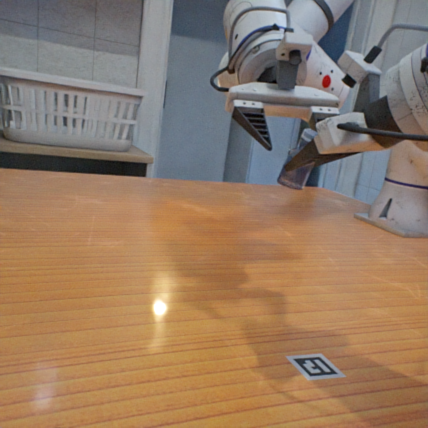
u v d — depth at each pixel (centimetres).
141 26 210.9
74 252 88.6
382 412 54.5
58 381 51.9
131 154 188.5
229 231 115.7
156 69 218.0
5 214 105.5
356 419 52.6
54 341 59.2
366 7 254.6
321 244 115.6
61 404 48.6
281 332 68.9
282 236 117.7
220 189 165.0
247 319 71.3
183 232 109.8
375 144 56.5
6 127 176.8
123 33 210.4
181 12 376.0
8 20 194.4
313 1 97.3
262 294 81.1
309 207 155.6
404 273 102.9
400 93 50.1
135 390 51.9
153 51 215.6
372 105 54.9
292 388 56.1
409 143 135.4
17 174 144.6
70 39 203.6
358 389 58.0
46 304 68.0
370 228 138.5
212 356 60.2
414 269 106.6
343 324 74.4
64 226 102.6
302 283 88.7
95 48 207.8
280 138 390.3
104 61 210.2
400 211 136.9
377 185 261.5
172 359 58.4
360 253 112.7
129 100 184.8
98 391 51.1
